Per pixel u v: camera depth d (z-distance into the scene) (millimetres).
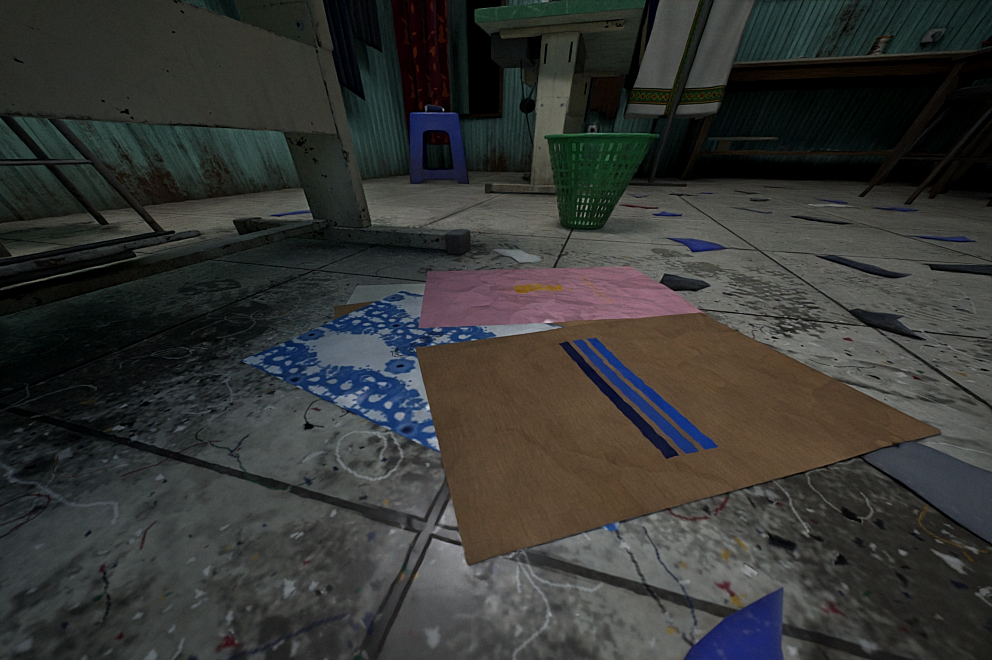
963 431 260
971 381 316
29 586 166
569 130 1640
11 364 337
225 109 417
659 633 150
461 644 147
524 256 679
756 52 2353
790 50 2299
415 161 2046
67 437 252
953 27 2069
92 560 177
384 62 2341
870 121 2428
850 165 2605
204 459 234
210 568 173
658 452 238
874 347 370
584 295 492
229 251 532
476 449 239
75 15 291
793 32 2250
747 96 2503
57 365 335
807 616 156
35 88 279
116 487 215
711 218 1072
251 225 781
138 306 461
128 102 334
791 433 256
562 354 346
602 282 546
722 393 298
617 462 230
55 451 240
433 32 2143
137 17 327
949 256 692
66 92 295
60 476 221
